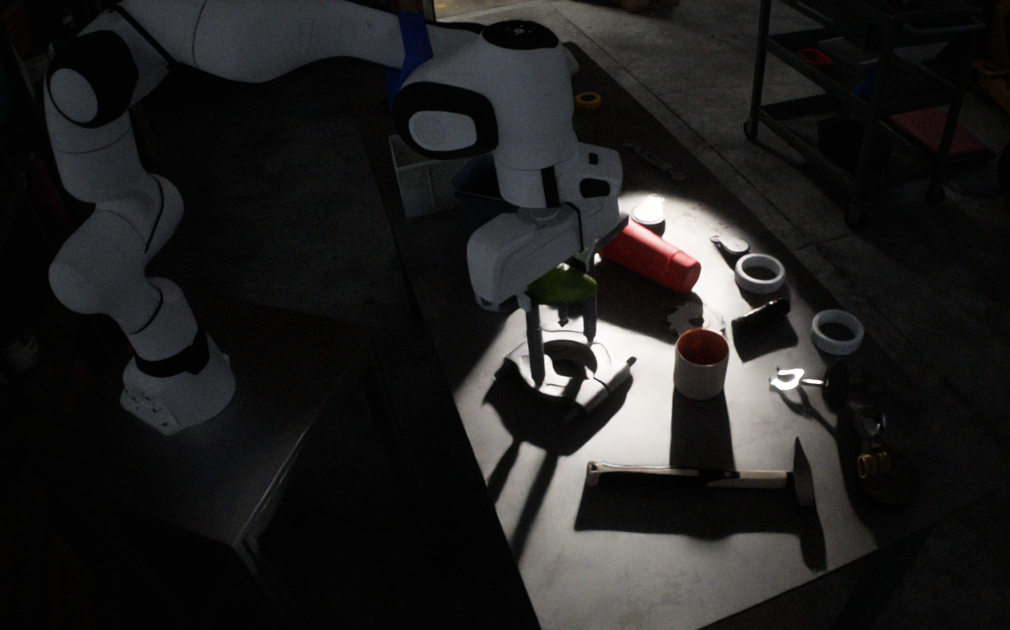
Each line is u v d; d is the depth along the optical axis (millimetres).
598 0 4704
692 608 882
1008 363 2214
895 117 3174
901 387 1108
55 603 1431
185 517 1046
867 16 2281
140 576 1394
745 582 901
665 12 4487
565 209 820
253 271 2820
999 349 2261
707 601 887
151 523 1085
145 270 2890
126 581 1759
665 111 3513
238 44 683
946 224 2760
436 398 2288
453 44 749
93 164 841
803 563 912
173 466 1118
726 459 1040
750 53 3977
